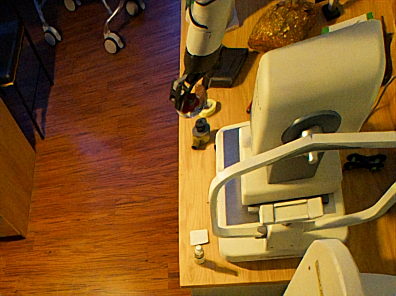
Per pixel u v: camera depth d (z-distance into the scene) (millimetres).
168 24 2541
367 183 1079
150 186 2195
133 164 2288
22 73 2904
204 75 986
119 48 2631
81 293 2120
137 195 2206
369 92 757
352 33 764
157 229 2087
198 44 832
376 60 736
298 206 904
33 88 2812
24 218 2382
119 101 2486
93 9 2839
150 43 2546
